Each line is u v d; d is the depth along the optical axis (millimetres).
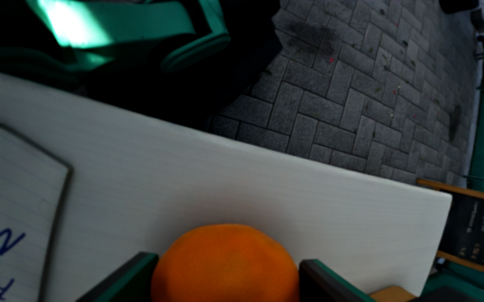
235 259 53
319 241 117
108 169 55
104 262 52
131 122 60
